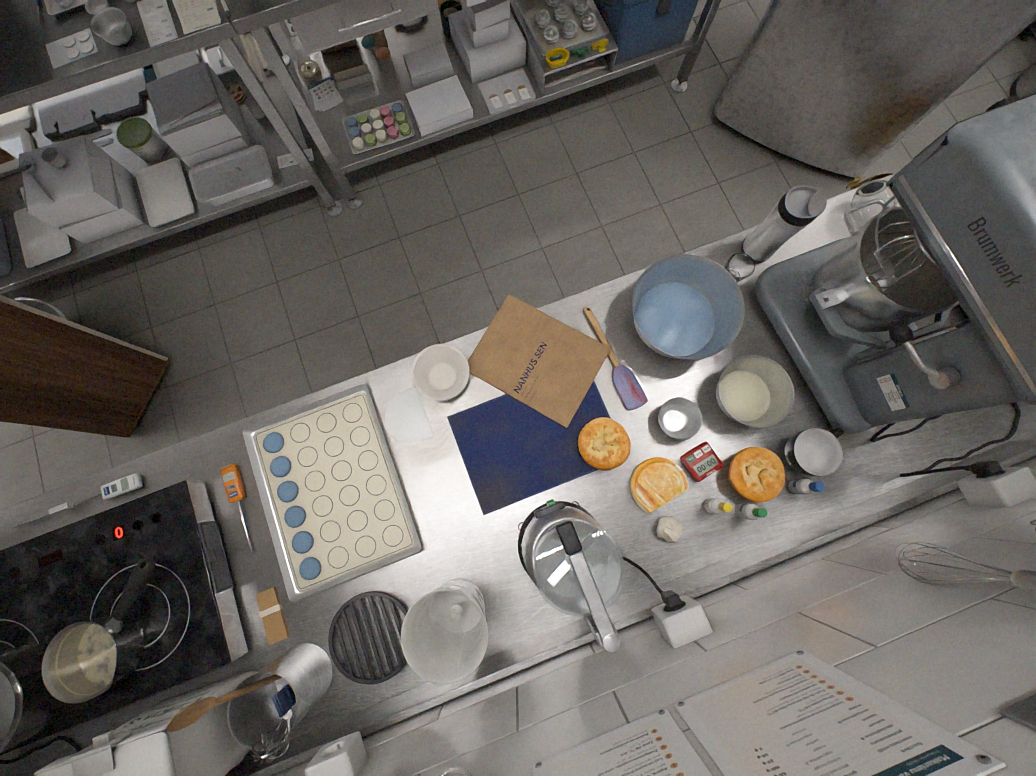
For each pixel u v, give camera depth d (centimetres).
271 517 100.0
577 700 67.0
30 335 143.3
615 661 74.5
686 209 211.6
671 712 55.6
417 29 204.2
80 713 87.4
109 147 195.9
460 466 102.2
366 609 96.9
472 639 89.1
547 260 208.4
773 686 52.3
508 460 101.9
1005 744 35.4
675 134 219.0
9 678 79.6
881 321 86.6
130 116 198.6
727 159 215.9
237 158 186.6
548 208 213.0
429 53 195.3
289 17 130.3
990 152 59.7
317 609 97.1
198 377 201.0
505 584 97.3
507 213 212.9
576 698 67.7
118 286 209.9
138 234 187.9
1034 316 60.9
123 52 124.9
